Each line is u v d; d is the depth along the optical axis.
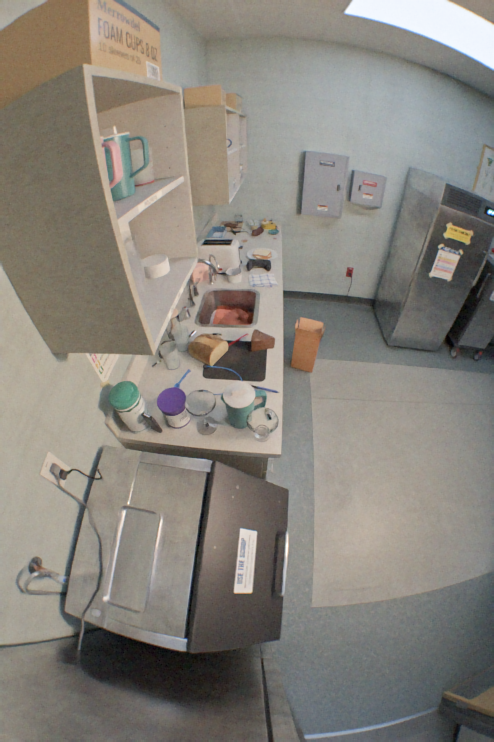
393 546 1.403
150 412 0.975
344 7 0.405
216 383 1.105
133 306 0.471
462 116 1.103
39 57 0.115
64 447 0.653
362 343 2.554
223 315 1.545
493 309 1.891
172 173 0.609
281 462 1.826
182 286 0.722
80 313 0.487
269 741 0.177
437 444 1.844
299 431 1.975
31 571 0.426
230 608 0.582
